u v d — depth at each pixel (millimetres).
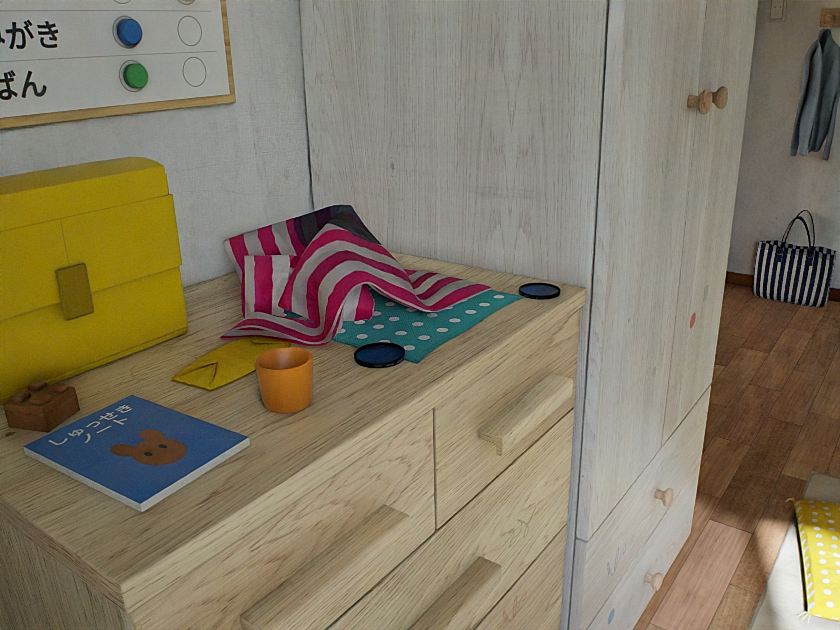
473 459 758
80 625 497
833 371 2540
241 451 560
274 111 1078
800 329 2911
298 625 525
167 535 464
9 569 559
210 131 993
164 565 445
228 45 970
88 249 673
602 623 1188
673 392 1261
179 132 953
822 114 2913
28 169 804
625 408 1056
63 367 681
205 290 931
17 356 643
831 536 1608
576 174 876
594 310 918
